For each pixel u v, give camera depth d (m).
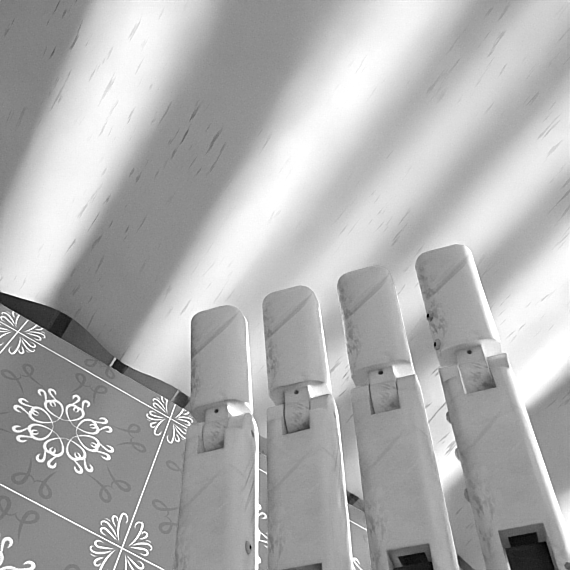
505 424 0.137
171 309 0.532
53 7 0.449
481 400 0.143
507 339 0.523
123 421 0.505
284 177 0.486
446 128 0.465
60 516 0.413
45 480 0.426
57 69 0.460
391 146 0.474
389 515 0.132
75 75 0.460
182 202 0.501
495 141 0.464
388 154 0.476
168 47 0.462
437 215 0.490
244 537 0.142
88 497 0.435
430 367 0.537
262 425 0.581
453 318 0.158
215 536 0.141
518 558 0.121
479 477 0.131
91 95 0.469
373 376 0.159
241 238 0.507
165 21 0.453
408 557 0.135
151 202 0.509
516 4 0.430
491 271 0.502
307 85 0.455
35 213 0.507
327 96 0.459
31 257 0.527
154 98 0.478
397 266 0.509
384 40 0.444
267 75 0.457
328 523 0.135
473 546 0.608
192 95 0.474
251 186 0.486
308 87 0.455
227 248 0.509
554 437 0.563
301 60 0.449
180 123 0.483
